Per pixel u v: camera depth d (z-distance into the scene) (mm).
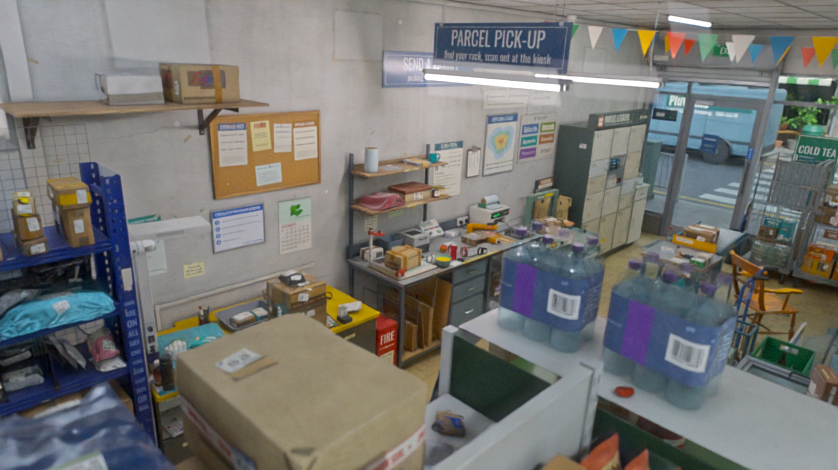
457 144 5534
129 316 2866
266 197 4153
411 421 963
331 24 4166
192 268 3879
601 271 1544
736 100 7587
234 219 4005
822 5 4096
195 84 3157
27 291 2620
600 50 7029
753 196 6933
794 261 6934
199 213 3813
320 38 4130
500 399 1578
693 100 7985
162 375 3069
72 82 3090
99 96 3063
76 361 2865
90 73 3140
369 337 4185
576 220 6854
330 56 4231
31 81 2957
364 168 4548
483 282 5252
